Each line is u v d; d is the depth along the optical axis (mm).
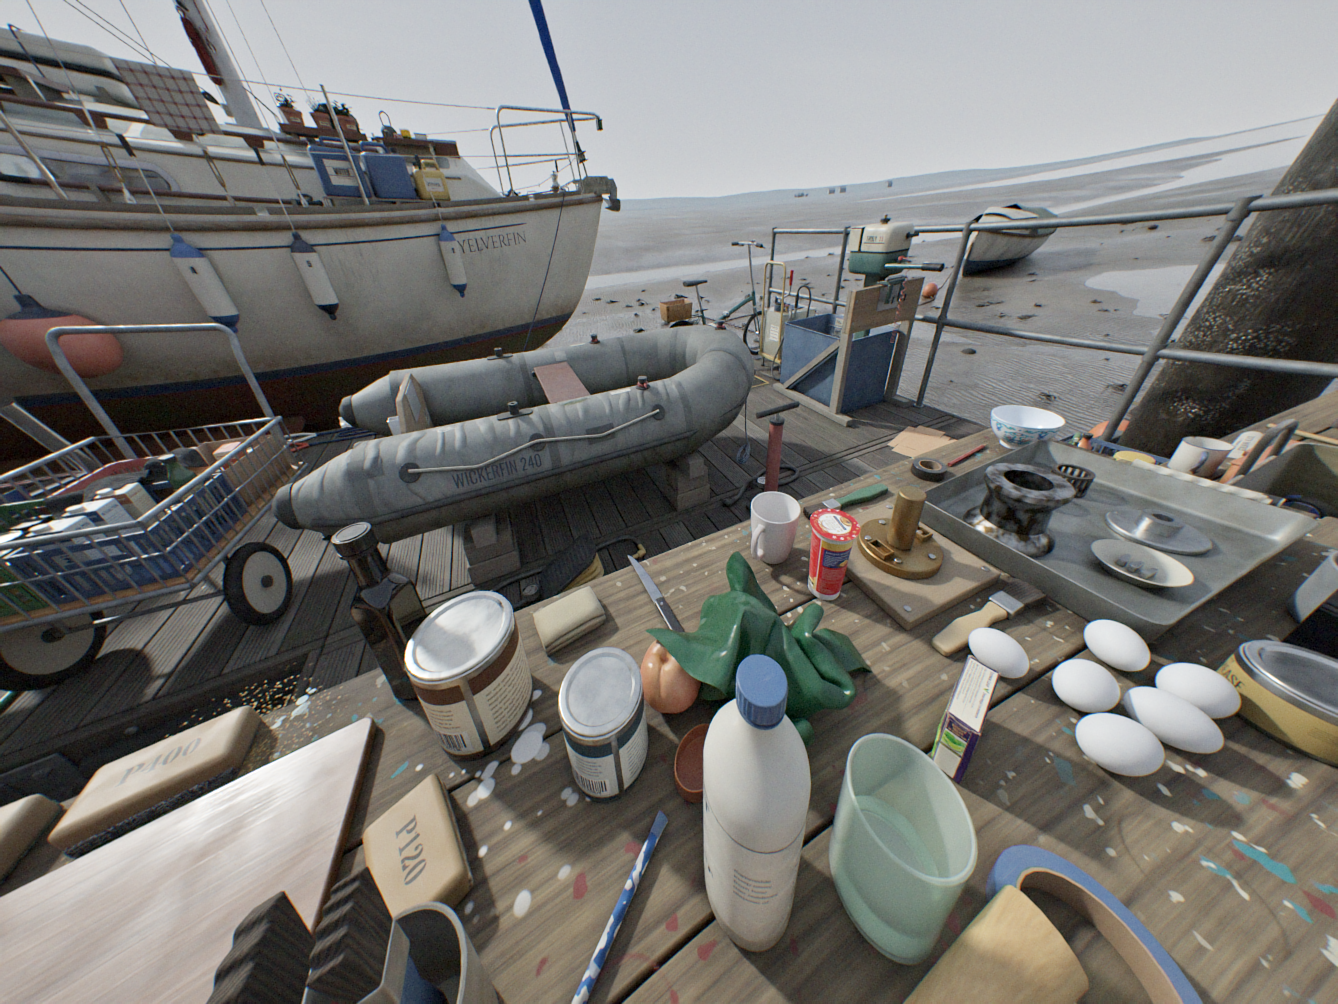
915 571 624
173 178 3194
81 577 1434
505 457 1647
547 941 361
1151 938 345
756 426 3106
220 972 204
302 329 3519
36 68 3476
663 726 489
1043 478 694
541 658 573
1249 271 2024
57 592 1443
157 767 475
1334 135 1862
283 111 3513
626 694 414
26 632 1586
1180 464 1377
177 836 440
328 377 3899
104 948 388
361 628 482
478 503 1661
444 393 2303
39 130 2976
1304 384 2032
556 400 1993
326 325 3592
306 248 3209
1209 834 417
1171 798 436
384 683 561
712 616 553
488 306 4432
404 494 1529
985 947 273
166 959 376
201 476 1581
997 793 432
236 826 439
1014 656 505
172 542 1635
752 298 4275
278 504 1487
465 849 413
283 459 2043
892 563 638
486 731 460
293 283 3340
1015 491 664
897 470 919
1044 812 421
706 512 2248
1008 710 495
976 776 443
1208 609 608
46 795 1521
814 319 3623
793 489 2396
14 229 2755
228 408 3714
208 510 1619
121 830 460
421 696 430
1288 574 657
